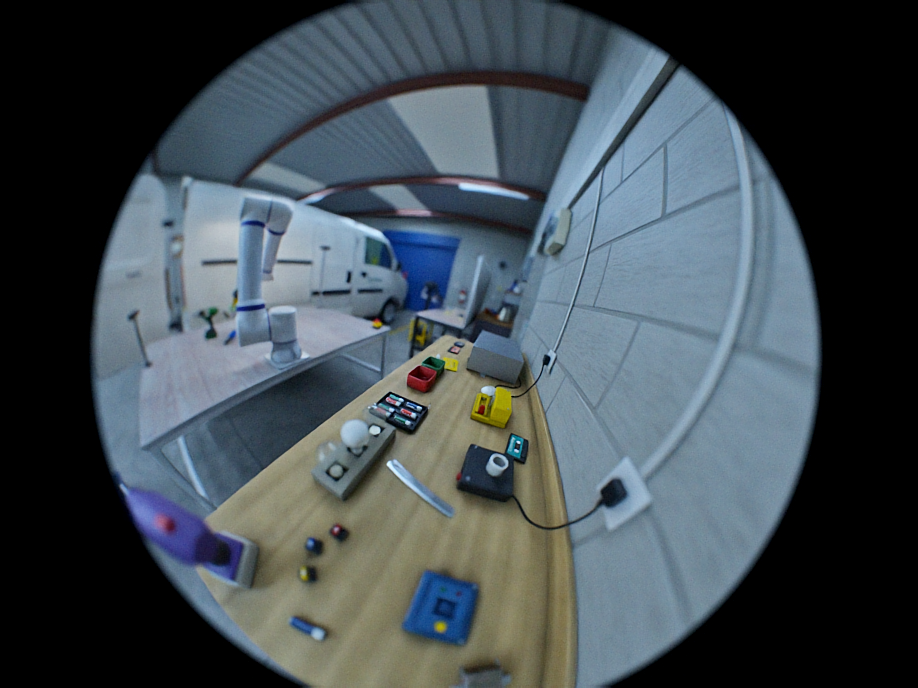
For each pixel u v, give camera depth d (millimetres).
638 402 210
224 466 522
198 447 459
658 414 162
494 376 885
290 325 739
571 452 351
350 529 199
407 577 153
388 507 261
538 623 84
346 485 249
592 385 370
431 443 444
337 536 173
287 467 244
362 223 5531
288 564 99
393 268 3544
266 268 751
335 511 217
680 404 129
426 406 580
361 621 70
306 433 1117
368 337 1445
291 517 168
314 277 1873
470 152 1659
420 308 6122
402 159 1989
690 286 131
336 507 224
